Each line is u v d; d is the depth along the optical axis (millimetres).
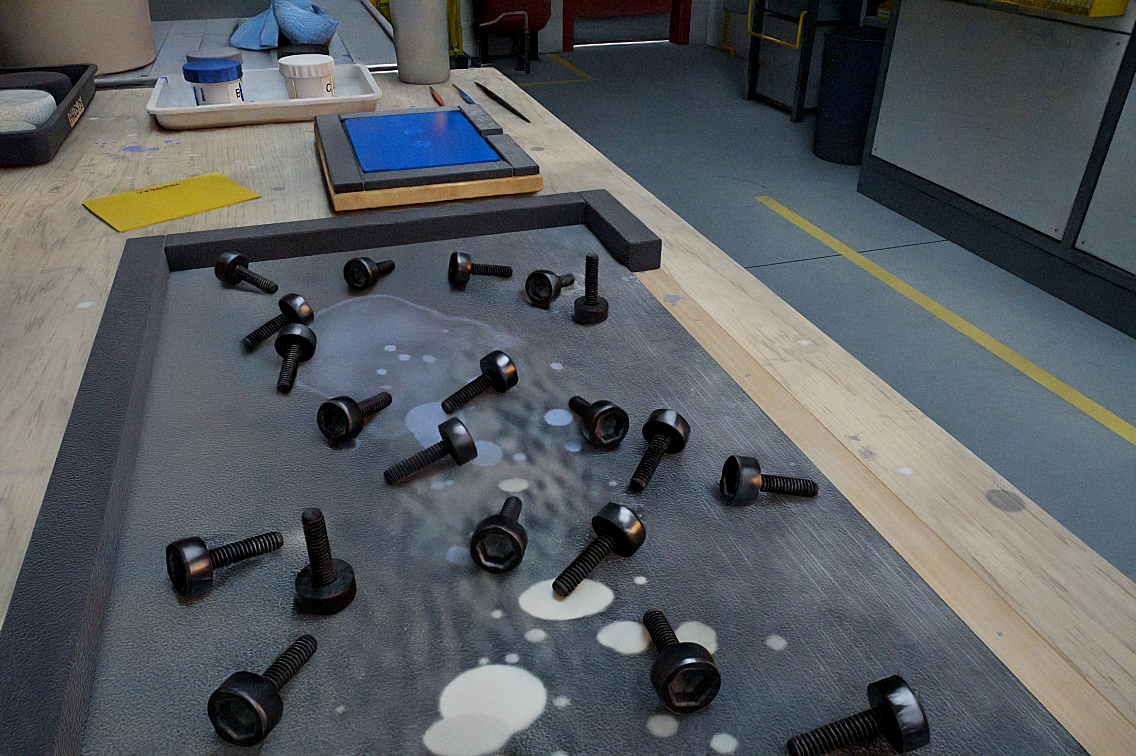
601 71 5329
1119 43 2206
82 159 684
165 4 1758
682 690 213
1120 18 2195
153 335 378
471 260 461
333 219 475
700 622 240
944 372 2147
